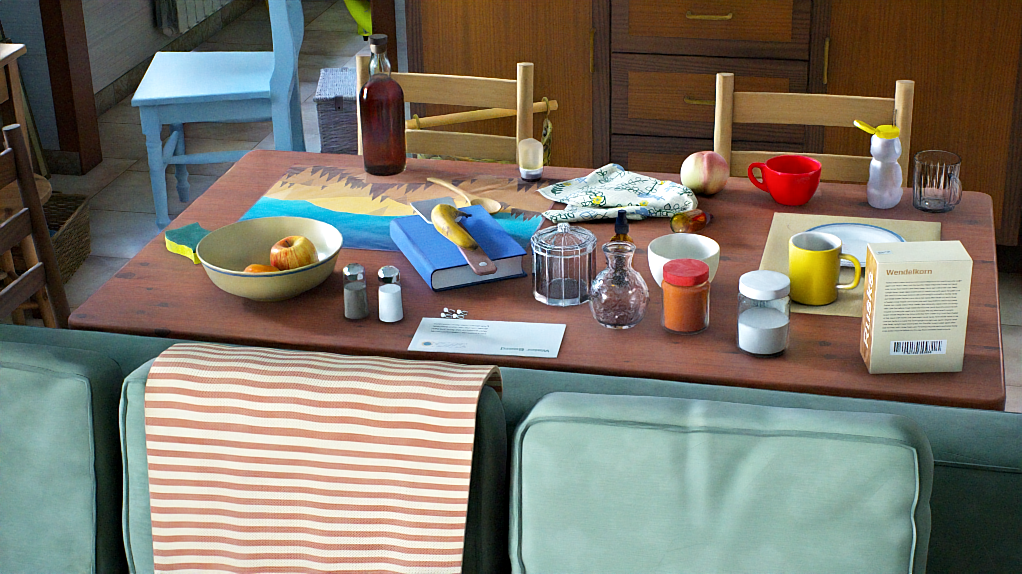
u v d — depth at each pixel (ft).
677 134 14.222
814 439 6.412
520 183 10.049
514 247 8.821
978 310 8.306
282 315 8.448
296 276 8.391
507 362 7.944
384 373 6.835
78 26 17.101
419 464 6.716
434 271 8.602
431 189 9.998
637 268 8.873
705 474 6.522
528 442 6.682
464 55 14.369
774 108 10.545
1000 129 13.565
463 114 13.742
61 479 7.185
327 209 9.739
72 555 7.278
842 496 6.409
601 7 13.922
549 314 8.383
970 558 6.880
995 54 13.329
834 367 7.786
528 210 9.650
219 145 18.223
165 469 6.988
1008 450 6.802
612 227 9.398
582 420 6.593
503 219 9.534
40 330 8.010
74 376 7.098
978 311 8.295
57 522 7.264
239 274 8.341
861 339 7.874
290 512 6.910
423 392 6.714
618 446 6.595
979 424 6.982
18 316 13.928
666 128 14.223
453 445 6.667
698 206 9.655
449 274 8.664
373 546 6.858
